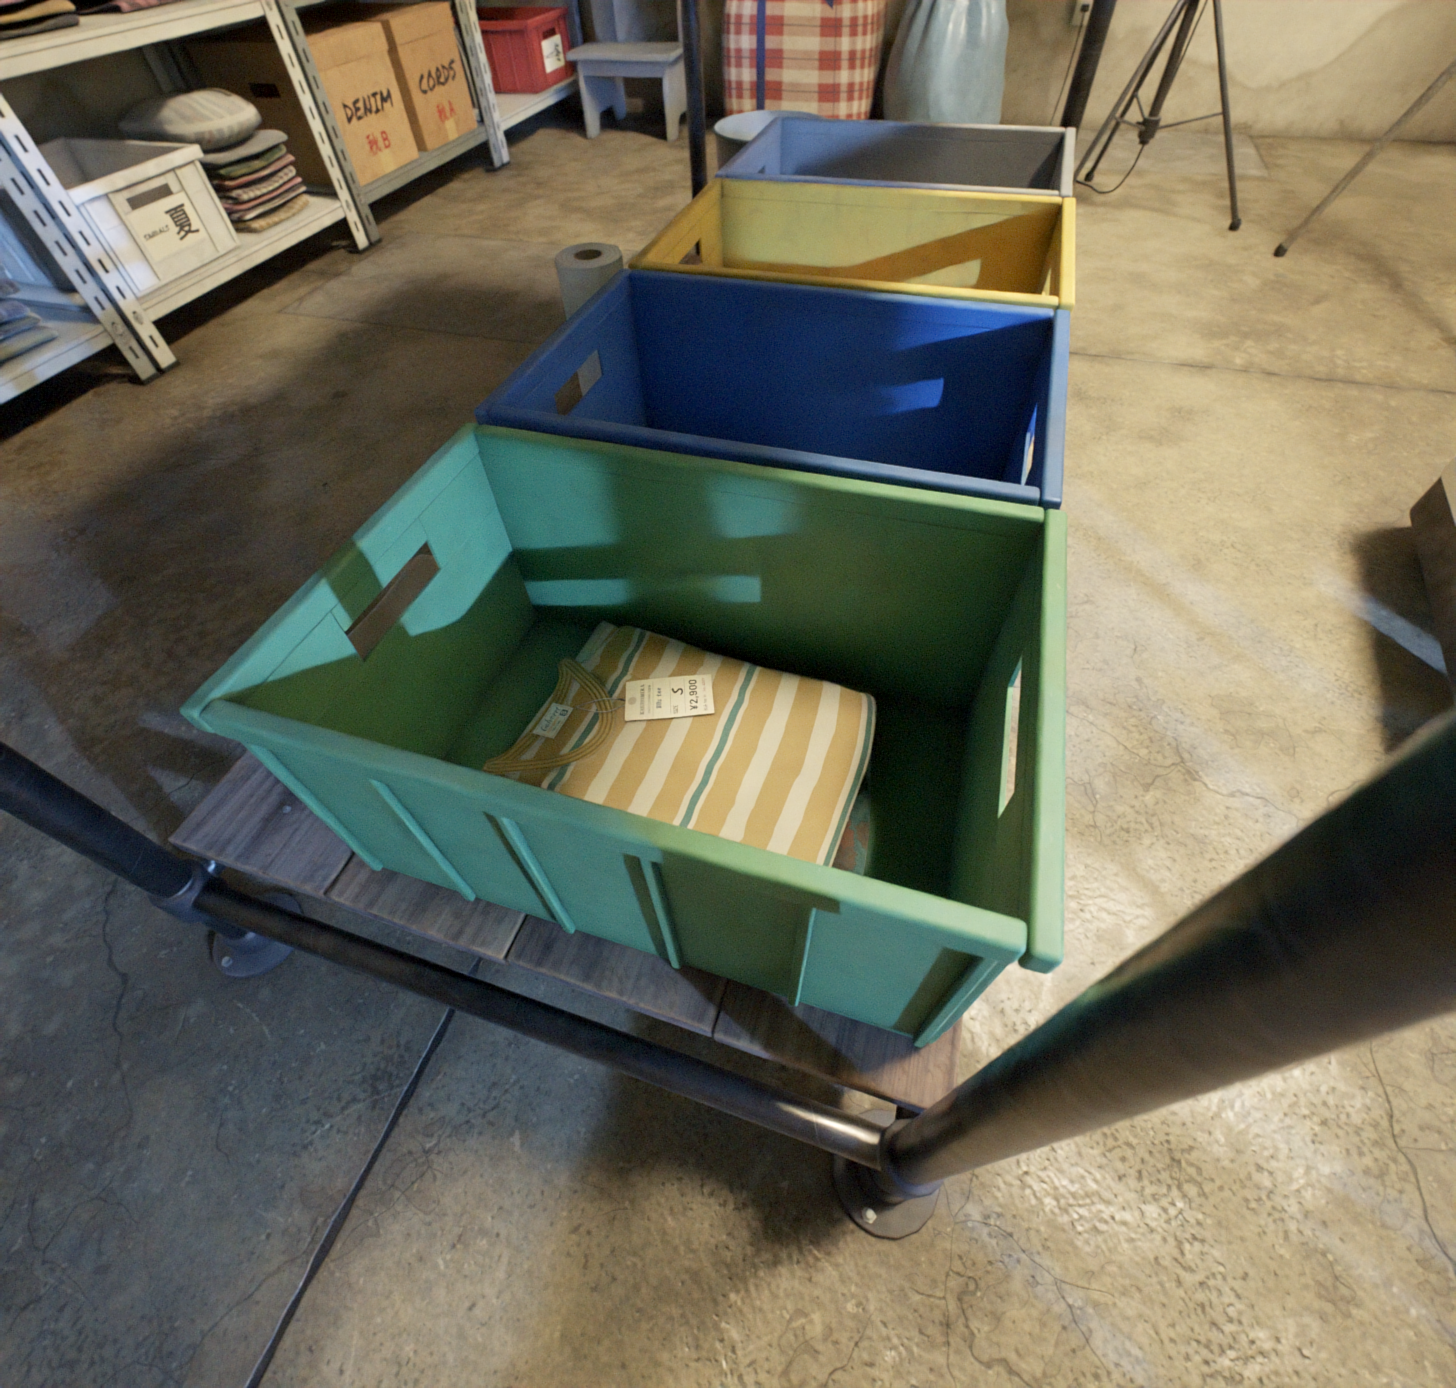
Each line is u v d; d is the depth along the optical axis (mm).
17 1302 546
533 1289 540
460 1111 618
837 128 1183
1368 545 1041
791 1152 589
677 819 562
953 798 605
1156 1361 502
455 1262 552
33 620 1047
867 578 578
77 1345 529
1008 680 490
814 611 626
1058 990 663
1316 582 995
